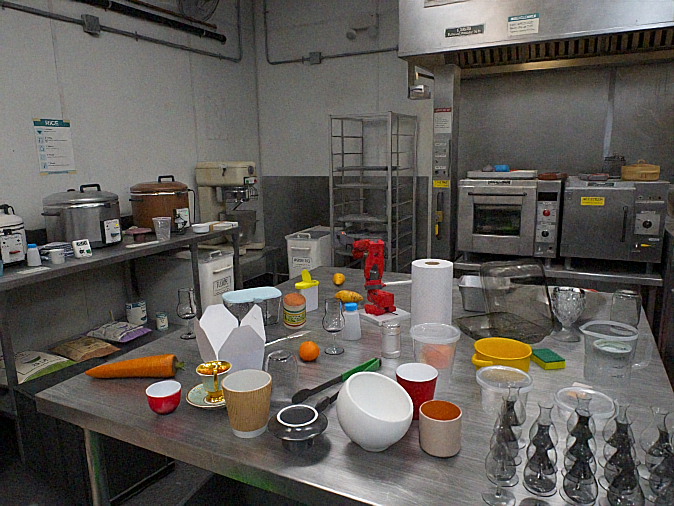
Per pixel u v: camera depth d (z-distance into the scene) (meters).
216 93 4.436
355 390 1.013
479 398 1.138
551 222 3.276
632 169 3.064
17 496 2.113
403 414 0.981
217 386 1.092
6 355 2.228
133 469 2.093
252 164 4.084
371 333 1.559
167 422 1.065
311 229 4.689
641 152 3.600
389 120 3.676
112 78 3.459
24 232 2.522
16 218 2.466
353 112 4.552
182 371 1.315
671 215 3.244
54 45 3.066
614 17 2.500
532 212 3.275
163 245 2.978
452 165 3.479
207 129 4.364
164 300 3.602
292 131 4.878
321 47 4.573
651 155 3.576
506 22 2.725
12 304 2.952
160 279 3.575
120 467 2.040
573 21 2.583
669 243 2.976
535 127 3.885
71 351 2.833
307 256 4.186
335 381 1.215
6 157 2.861
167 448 1.013
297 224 5.054
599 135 3.699
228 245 4.246
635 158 3.624
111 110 3.470
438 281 1.442
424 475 0.873
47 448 2.125
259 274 5.239
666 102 3.477
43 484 2.187
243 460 0.927
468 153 4.153
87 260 2.567
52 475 2.148
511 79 3.897
